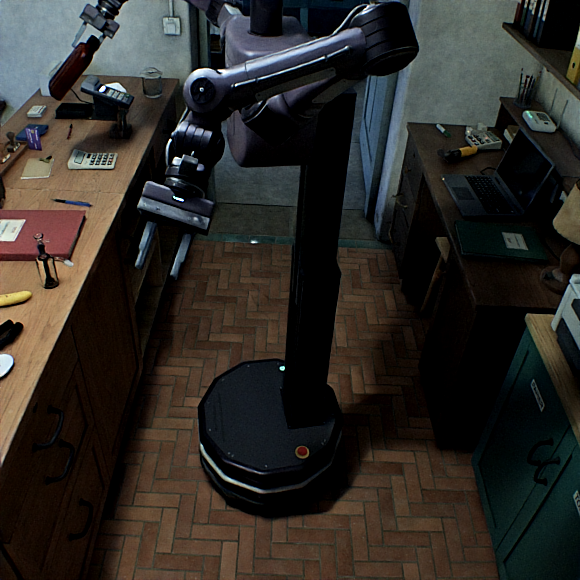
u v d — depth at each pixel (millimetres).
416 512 2027
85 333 1637
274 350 2619
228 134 1354
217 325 2732
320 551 1900
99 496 1837
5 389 1207
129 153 2093
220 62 5771
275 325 2752
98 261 1620
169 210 870
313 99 990
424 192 2625
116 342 1965
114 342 1941
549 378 1537
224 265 3110
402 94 2875
